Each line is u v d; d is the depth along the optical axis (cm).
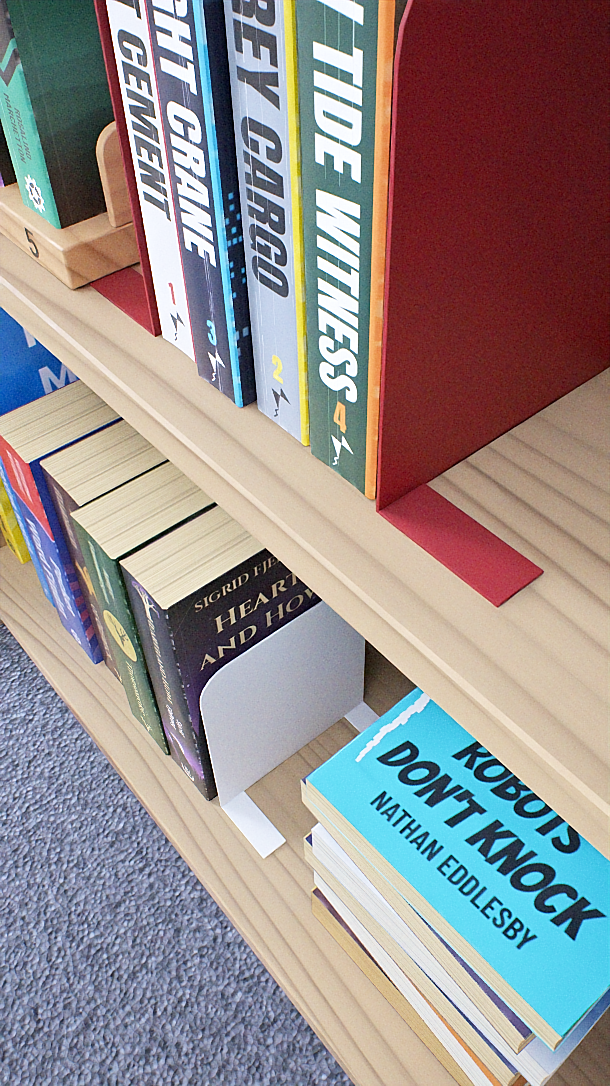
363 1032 44.4
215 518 43.4
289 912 48.4
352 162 17.5
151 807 52.7
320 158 18.1
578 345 24.8
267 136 19.2
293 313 21.9
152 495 44.6
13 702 66.9
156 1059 50.7
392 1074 43.1
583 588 21.2
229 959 54.2
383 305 19.0
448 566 21.6
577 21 17.4
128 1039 51.4
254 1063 50.4
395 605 21.0
